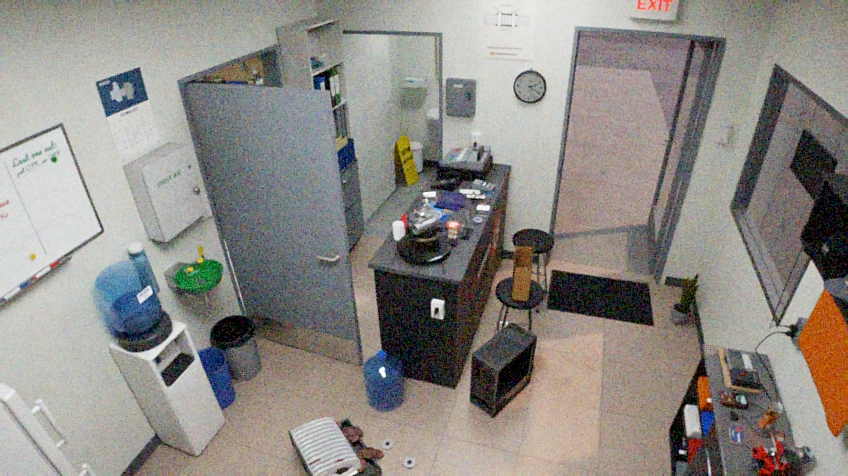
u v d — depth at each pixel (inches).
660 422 122.81
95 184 91.75
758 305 106.83
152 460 114.64
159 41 100.53
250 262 134.35
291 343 147.78
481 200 144.63
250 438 121.02
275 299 139.10
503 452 117.24
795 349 85.76
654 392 131.28
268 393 133.61
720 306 133.15
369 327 156.34
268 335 149.96
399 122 249.57
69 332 90.39
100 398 99.48
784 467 68.55
